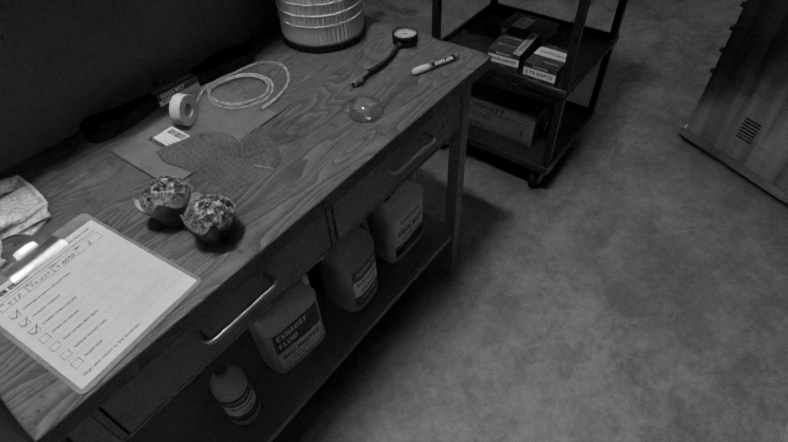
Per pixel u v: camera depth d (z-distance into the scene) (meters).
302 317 1.348
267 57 1.324
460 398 1.598
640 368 1.644
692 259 1.939
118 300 0.802
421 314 1.815
